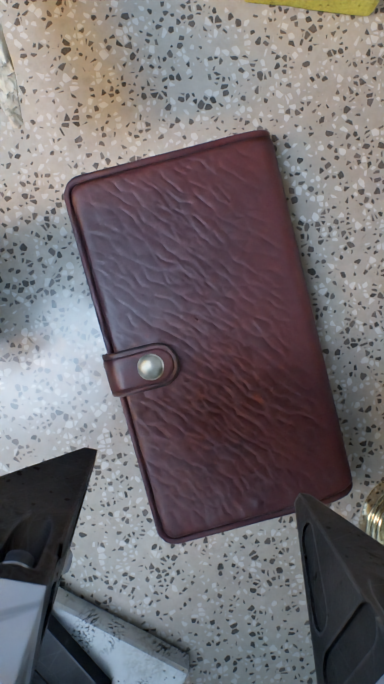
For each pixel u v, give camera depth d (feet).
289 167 0.778
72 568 0.836
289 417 0.744
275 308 0.729
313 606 0.418
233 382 0.737
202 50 0.758
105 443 0.816
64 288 0.789
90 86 0.760
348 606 0.360
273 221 0.718
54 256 0.784
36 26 0.750
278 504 0.756
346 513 0.836
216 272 0.721
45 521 0.341
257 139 0.710
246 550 0.839
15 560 0.289
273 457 0.748
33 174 0.771
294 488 0.754
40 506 0.354
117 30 0.753
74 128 0.766
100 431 0.814
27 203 0.775
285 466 0.751
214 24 0.755
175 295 0.722
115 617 0.836
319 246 0.791
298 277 0.729
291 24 0.757
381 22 0.759
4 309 0.791
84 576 0.838
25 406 0.807
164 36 0.755
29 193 0.774
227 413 0.742
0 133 0.764
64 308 0.793
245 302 0.727
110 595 0.842
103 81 0.760
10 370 0.801
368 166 0.780
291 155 0.776
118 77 0.759
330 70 0.765
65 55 0.755
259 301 0.727
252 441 0.746
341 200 0.784
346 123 0.773
